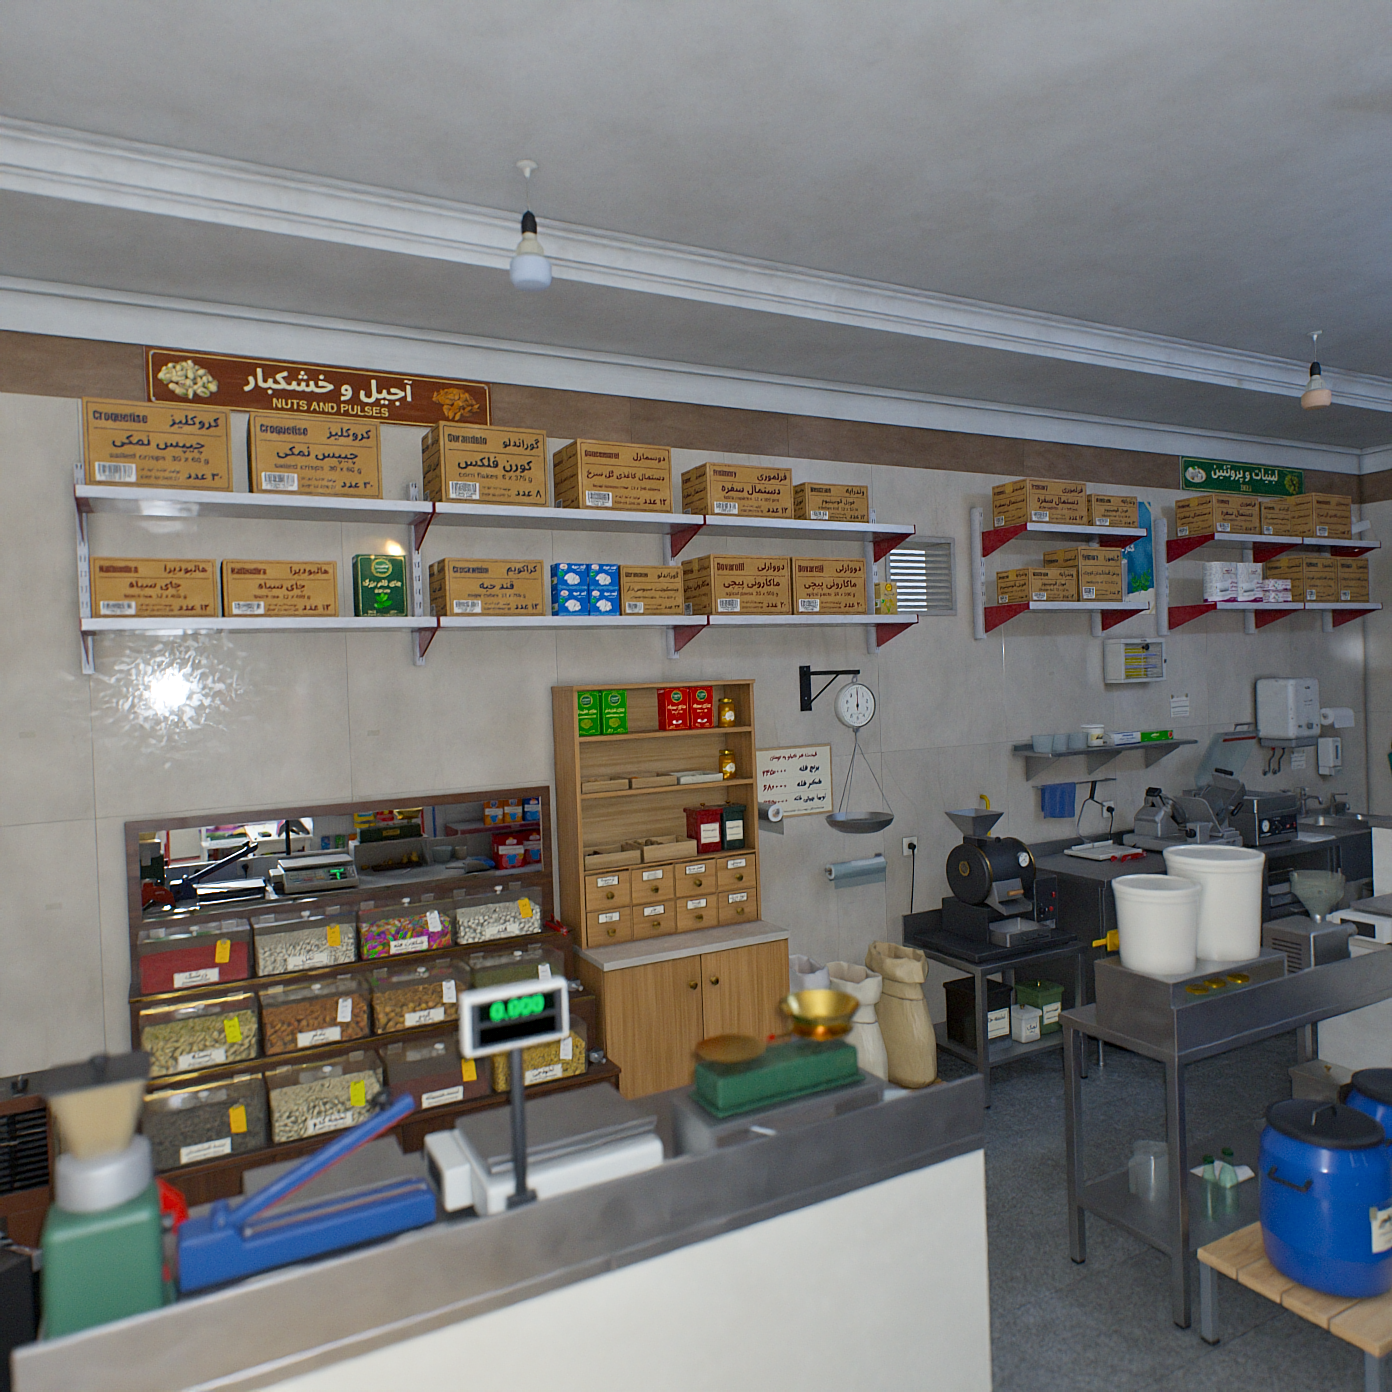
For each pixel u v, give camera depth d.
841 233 3.428
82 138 2.651
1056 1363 2.762
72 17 2.201
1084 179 3.106
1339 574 6.057
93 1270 1.541
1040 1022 4.659
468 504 3.566
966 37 2.384
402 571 3.476
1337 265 3.868
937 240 3.512
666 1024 3.816
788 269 3.680
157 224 2.885
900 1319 2.133
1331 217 3.440
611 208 3.186
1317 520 5.938
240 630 3.321
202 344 3.486
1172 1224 2.895
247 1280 1.782
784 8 2.256
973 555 5.127
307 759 3.650
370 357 3.748
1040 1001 4.657
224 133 2.680
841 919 4.749
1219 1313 2.948
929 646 5.008
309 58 2.374
